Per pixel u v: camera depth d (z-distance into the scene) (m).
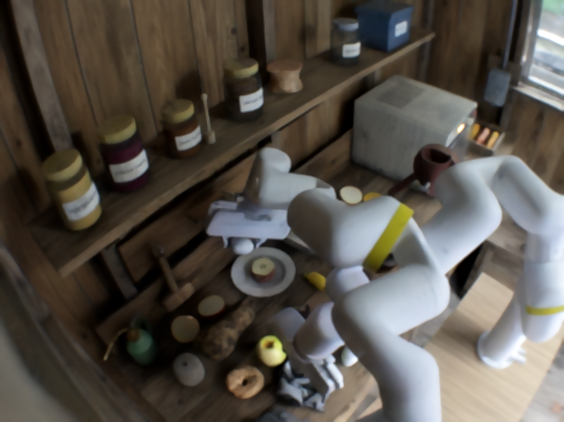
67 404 0.287
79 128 0.742
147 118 0.875
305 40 1.191
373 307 0.489
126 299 0.970
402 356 0.451
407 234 0.557
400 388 0.458
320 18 1.196
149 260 0.964
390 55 1.157
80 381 0.623
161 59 0.831
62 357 0.658
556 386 1.607
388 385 0.465
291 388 0.881
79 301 0.916
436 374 0.472
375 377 0.475
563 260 0.650
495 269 1.830
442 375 0.913
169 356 1.010
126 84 0.789
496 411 0.811
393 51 1.185
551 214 0.538
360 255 0.547
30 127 0.652
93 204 0.631
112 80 0.756
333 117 1.521
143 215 0.680
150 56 0.804
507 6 1.495
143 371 0.971
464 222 0.574
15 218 0.690
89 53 0.683
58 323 0.725
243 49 1.012
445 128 1.275
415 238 0.551
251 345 1.039
